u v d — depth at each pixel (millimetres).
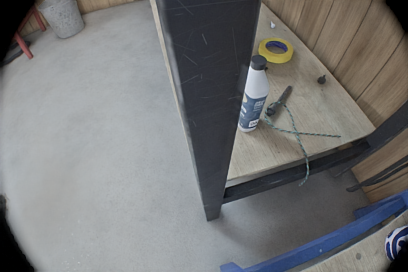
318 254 372
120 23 1280
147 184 690
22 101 921
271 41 687
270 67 643
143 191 677
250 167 460
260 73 372
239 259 565
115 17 1332
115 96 914
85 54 1104
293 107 553
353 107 553
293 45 711
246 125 480
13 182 685
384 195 573
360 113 541
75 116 856
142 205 652
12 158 743
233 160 469
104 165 729
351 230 393
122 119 842
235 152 480
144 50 1099
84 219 624
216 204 417
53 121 844
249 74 380
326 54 686
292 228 607
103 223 619
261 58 360
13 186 676
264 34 748
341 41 602
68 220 620
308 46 766
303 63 655
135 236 600
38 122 843
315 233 596
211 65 99
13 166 723
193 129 144
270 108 523
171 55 88
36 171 714
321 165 476
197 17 75
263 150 483
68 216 627
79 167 725
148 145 773
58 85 970
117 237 597
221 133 161
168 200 661
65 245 577
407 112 375
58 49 1154
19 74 1049
